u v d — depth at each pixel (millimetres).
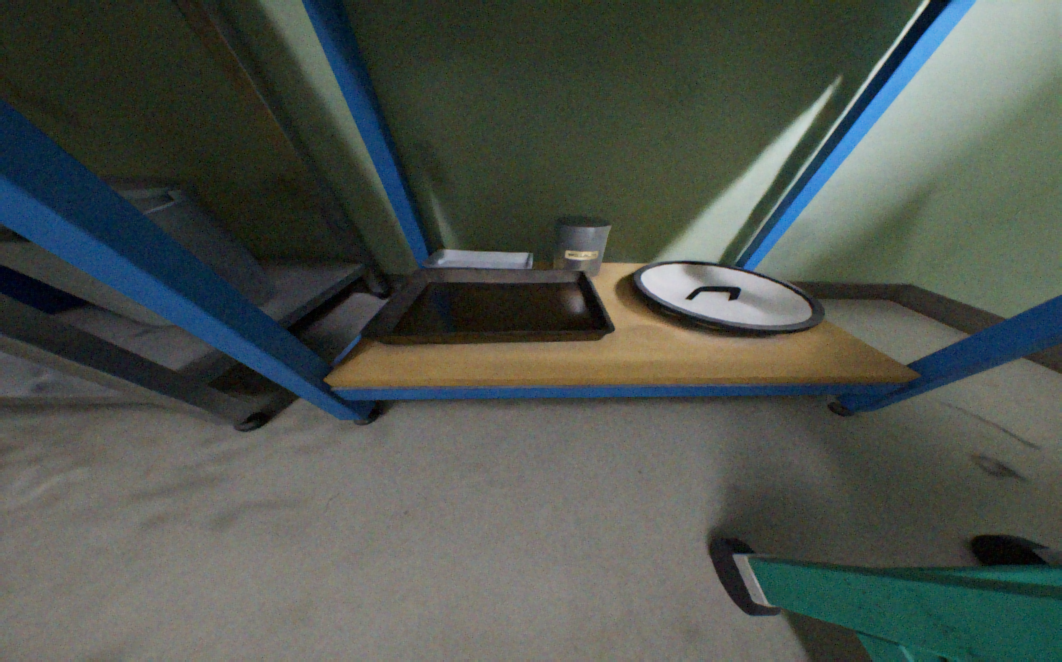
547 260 759
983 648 117
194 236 382
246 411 404
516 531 324
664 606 275
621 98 480
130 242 174
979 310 741
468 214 642
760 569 234
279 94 459
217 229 413
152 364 305
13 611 255
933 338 733
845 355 414
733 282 609
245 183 570
